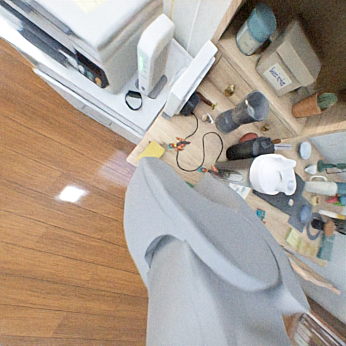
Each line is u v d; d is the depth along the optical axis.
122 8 0.274
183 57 0.536
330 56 0.347
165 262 0.064
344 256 0.780
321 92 0.357
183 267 0.051
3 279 0.761
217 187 0.126
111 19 0.267
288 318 0.637
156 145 0.321
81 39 0.266
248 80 0.348
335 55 0.341
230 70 0.348
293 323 0.621
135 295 1.043
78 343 0.904
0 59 0.744
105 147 0.949
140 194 0.084
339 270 0.766
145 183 0.080
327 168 0.647
